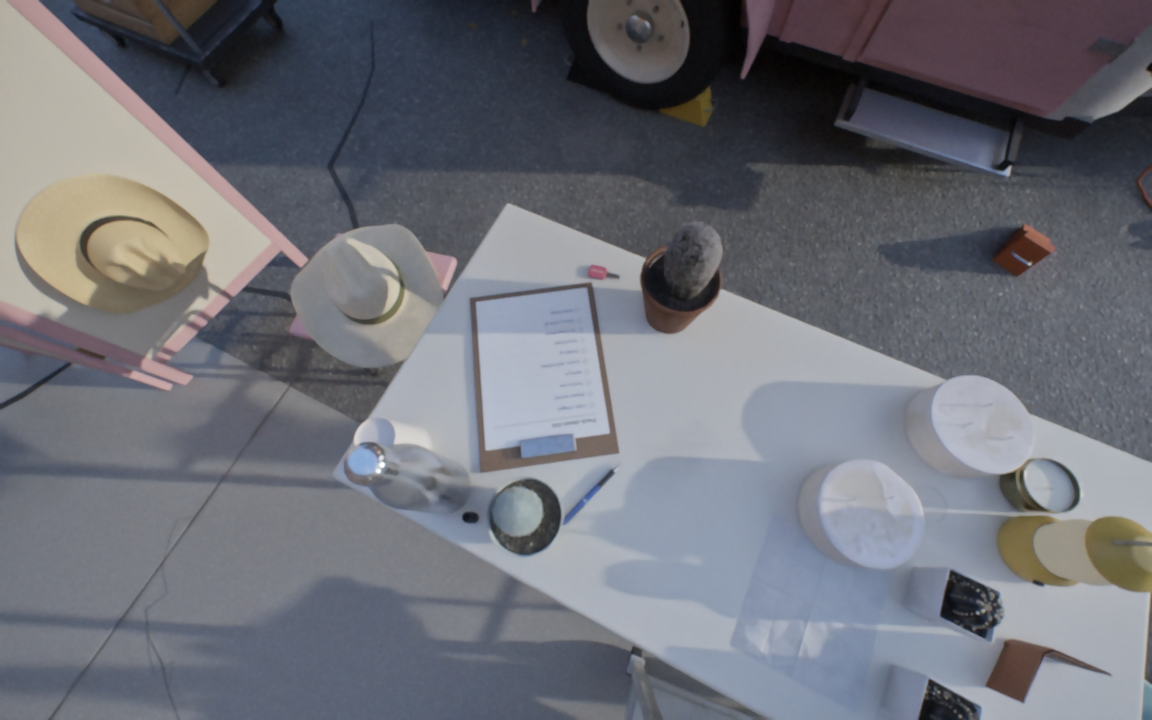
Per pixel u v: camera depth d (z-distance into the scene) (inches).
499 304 34.29
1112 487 29.33
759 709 25.76
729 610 27.42
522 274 35.38
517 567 28.44
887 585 27.70
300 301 45.71
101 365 54.60
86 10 79.50
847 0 60.23
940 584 25.14
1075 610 27.07
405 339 45.28
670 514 29.31
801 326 33.48
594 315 33.89
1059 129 62.33
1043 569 26.06
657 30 67.00
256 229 60.64
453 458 30.77
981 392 28.86
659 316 30.19
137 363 56.71
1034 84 58.14
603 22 69.62
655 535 28.91
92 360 53.57
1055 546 24.97
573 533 29.04
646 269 30.17
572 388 31.99
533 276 35.31
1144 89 58.70
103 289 48.78
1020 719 25.36
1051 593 27.39
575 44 72.92
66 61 38.75
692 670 26.44
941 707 22.40
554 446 30.36
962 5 54.77
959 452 27.64
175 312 57.41
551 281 35.13
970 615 23.27
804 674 26.25
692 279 25.87
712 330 33.51
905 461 30.12
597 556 28.56
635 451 30.69
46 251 43.55
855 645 26.68
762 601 27.54
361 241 49.13
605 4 67.22
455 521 29.42
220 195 54.65
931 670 26.21
